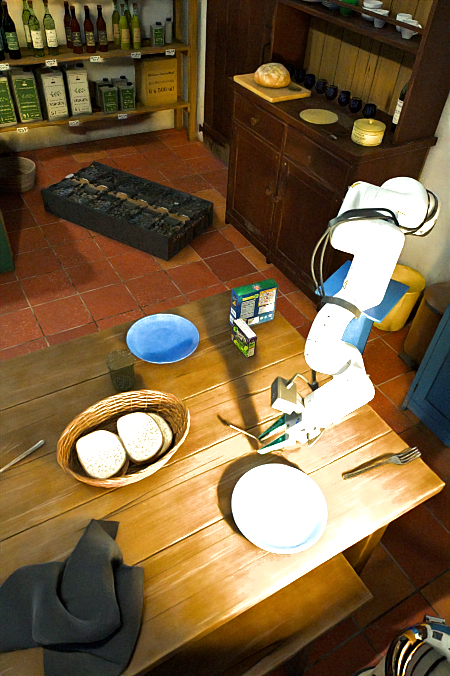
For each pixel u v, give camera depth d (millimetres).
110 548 964
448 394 2040
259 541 1017
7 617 905
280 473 1134
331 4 2410
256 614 1223
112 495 1087
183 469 1142
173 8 3854
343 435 1235
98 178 3409
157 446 1139
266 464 1163
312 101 2581
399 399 2338
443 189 2399
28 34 3408
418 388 2166
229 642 1177
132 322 1486
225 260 3061
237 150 2975
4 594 927
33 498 1072
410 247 2674
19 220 3246
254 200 2983
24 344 2455
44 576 908
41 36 3330
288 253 2843
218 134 3903
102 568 917
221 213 3459
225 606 941
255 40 3209
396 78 2407
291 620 1218
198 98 4122
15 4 3385
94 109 3871
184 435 1123
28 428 1198
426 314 2323
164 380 1330
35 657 868
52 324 2567
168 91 3988
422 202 1099
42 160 3869
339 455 1193
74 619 856
